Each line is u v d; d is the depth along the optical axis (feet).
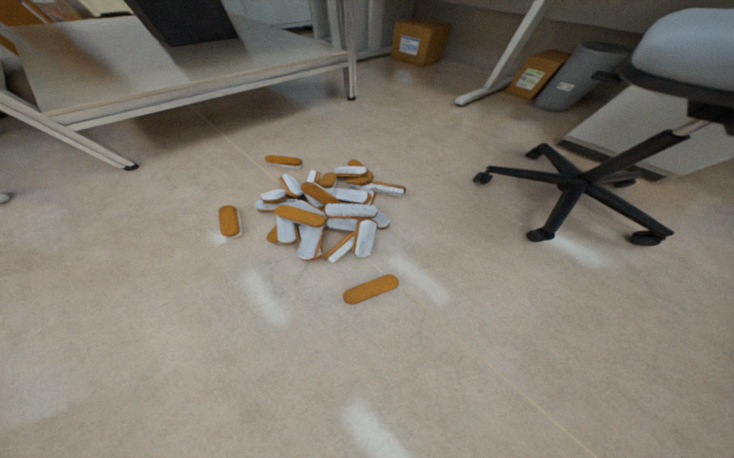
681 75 0.814
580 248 1.774
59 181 2.114
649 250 1.776
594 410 1.153
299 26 5.617
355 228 1.513
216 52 2.450
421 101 3.353
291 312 1.421
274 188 2.120
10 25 3.339
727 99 0.806
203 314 1.402
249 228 1.823
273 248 1.711
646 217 1.654
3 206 1.909
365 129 2.820
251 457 1.022
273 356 1.270
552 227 1.606
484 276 1.605
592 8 2.767
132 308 1.415
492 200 2.085
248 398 1.152
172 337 1.318
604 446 1.070
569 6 2.882
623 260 1.714
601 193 1.772
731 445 1.082
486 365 1.266
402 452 1.043
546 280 1.597
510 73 4.078
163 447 1.035
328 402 1.149
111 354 1.258
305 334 1.344
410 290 1.529
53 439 1.043
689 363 1.294
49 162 2.283
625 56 2.421
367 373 1.230
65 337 1.306
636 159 1.468
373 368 1.245
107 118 1.796
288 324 1.377
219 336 1.327
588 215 1.995
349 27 2.414
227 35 2.731
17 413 1.097
